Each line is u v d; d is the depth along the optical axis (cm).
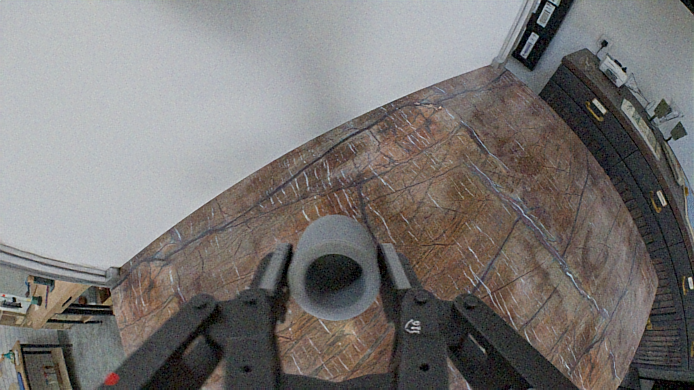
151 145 27.9
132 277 41.5
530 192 44.8
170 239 45.7
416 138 52.6
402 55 44.1
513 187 45.7
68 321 70.0
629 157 38.6
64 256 24.8
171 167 34.3
